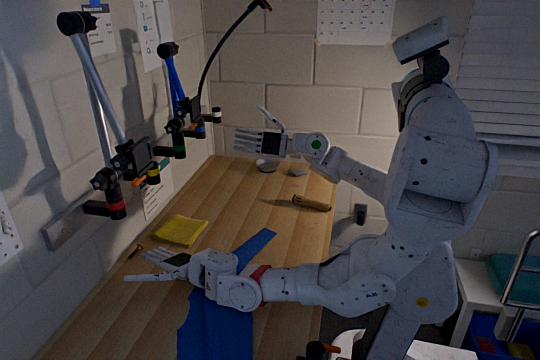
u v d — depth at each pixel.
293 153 1.125
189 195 1.392
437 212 0.577
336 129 1.569
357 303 0.713
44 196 0.775
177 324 0.855
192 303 0.910
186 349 0.792
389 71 1.410
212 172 1.563
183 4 1.310
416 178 0.557
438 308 0.853
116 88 0.980
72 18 0.644
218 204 1.330
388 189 0.598
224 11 1.453
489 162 0.527
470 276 1.592
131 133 1.071
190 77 1.429
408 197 0.602
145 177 0.773
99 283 0.980
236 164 1.630
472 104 1.420
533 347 1.750
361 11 1.336
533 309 1.326
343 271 0.760
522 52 1.304
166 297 0.932
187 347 0.797
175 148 1.138
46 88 0.751
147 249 1.106
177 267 0.919
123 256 1.079
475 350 1.642
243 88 1.583
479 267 1.642
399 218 0.591
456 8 1.261
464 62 1.364
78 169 0.869
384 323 0.989
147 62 1.116
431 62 0.670
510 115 1.399
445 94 0.634
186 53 1.373
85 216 0.882
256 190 1.417
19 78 0.687
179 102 1.048
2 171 0.671
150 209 1.218
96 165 0.932
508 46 1.300
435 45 0.653
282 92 1.551
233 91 1.600
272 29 1.442
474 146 0.545
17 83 0.684
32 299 0.769
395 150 0.621
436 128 0.581
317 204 1.278
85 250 0.921
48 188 0.783
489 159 0.528
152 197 1.223
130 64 1.032
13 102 0.679
